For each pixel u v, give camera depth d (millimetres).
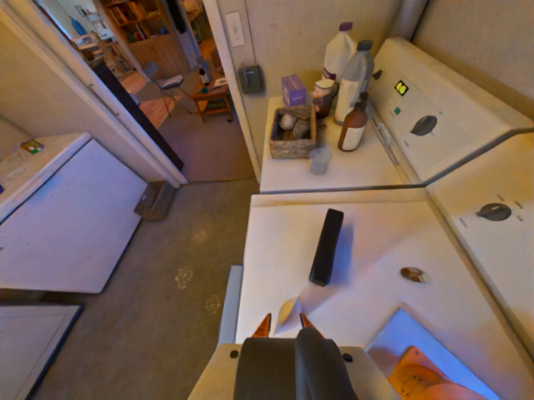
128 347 1124
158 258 1469
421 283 323
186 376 989
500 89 433
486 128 353
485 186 341
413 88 537
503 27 422
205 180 1948
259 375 77
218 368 100
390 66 650
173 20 3929
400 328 285
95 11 6674
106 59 4822
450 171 424
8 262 910
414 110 522
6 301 1173
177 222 1663
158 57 4196
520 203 295
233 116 2718
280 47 827
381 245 375
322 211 448
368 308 315
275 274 378
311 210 456
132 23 3904
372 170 524
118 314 1257
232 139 2341
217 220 1594
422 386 205
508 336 266
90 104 1134
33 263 998
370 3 689
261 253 411
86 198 1269
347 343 293
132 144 1419
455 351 266
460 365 251
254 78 905
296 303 216
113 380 1037
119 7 3596
